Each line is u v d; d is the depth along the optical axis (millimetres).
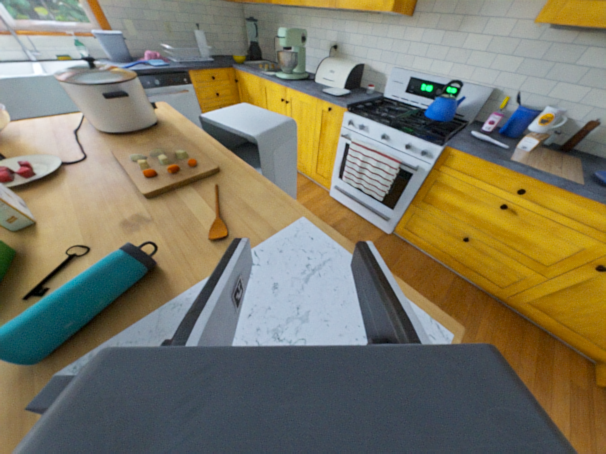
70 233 472
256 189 646
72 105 1528
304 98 1691
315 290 420
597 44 945
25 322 278
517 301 1271
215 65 2038
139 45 1976
